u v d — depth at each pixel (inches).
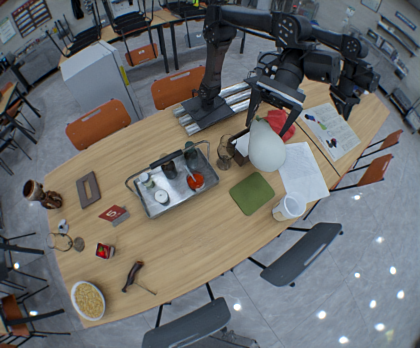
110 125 33.25
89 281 18.12
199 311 20.00
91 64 35.18
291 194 20.53
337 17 101.83
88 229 21.58
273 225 22.68
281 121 29.34
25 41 60.19
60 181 24.75
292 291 41.13
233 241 21.77
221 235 22.12
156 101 35.41
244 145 25.56
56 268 40.52
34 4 40.92
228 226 22.66
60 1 56.30
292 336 33.65
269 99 13.31
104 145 28.08
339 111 19.26
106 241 21.05
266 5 102.59
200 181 23.84
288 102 11.20
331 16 106.98
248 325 36.89
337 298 37.96
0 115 36.75
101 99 45.87
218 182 24.59
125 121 34.73
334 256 45.07
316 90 36.77
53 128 67.99
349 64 13.05
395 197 53.60
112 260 19.93
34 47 63.91
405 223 47.00
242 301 40.59
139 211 23.26
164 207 23.46
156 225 22.49
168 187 24.79
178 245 21.42
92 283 18.05
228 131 29.55
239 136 26.85
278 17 9.12
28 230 44.86
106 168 26.09
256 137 12.31
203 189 23.43
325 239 20.36
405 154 66.35
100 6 82.50
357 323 31.02
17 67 66.90
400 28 45.30
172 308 39.34
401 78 72.71
